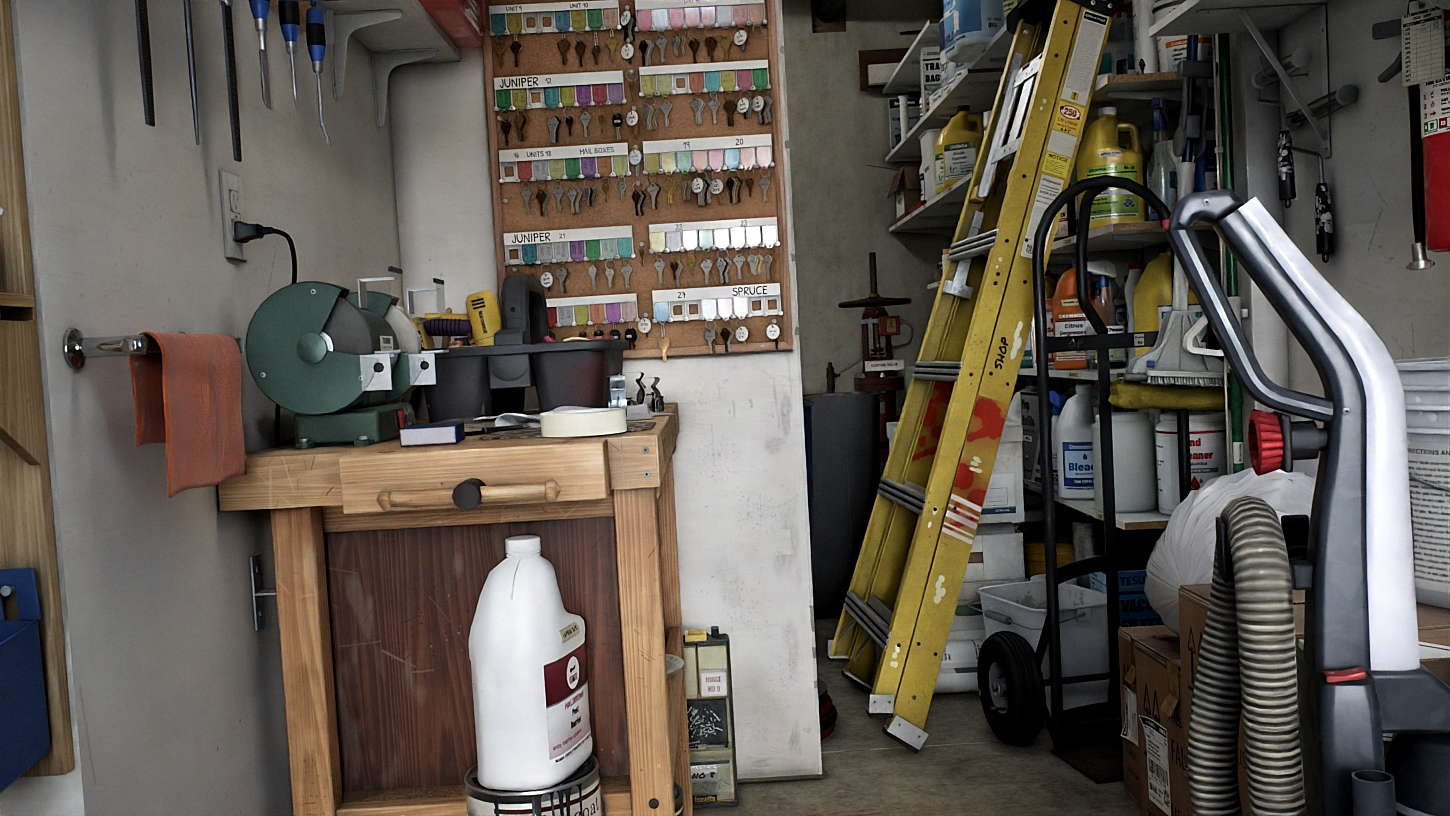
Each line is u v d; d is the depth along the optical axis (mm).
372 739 1760
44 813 1208
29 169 1177
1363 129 2277
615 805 1691
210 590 1536
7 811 1208
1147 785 2213
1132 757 2430
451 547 1748
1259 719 1063
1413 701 1071
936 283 4927
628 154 2580
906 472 3250
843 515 4193
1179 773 2059
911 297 6136
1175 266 2691
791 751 2658
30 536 1177
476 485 1460
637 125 2569
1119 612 2800
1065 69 2848
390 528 1707
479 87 2578
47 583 1179
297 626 1665
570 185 2582
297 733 1672
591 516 1709
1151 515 2909
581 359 2110
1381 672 1079
